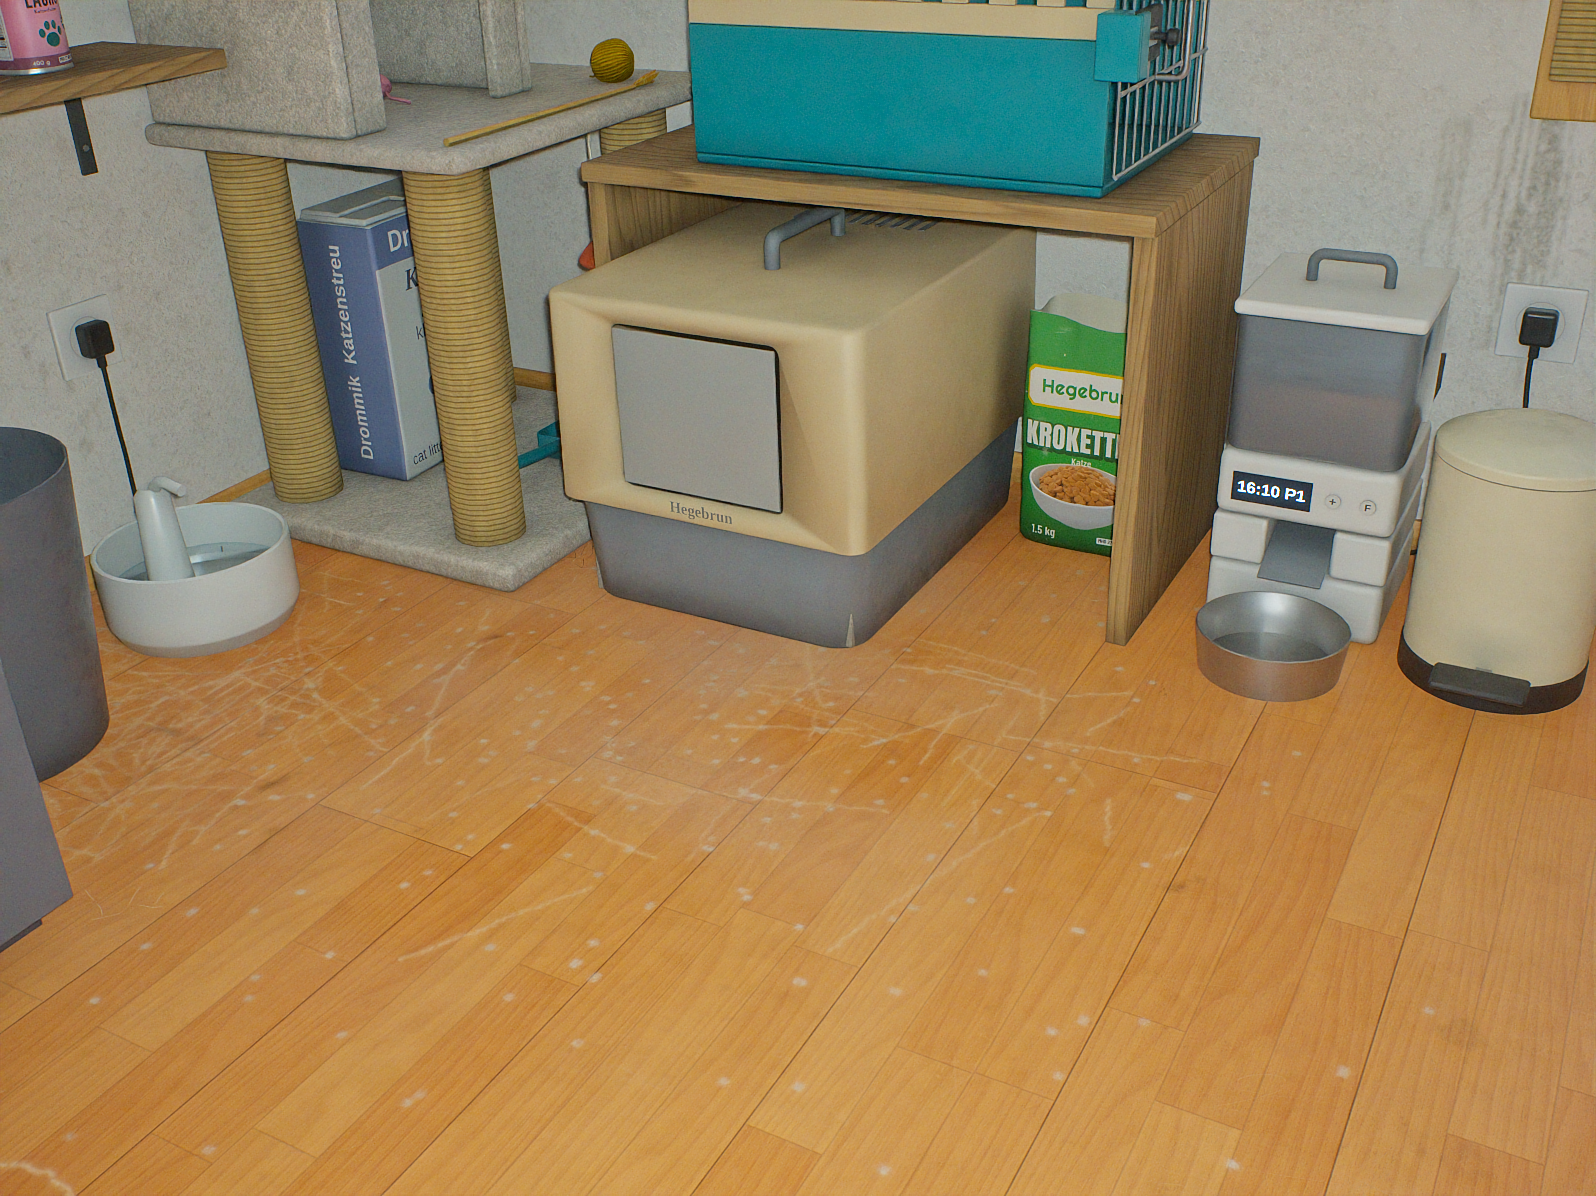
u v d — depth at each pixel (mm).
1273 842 1409
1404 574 1828
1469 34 1658
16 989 1288
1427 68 1692
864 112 1649
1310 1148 1097
